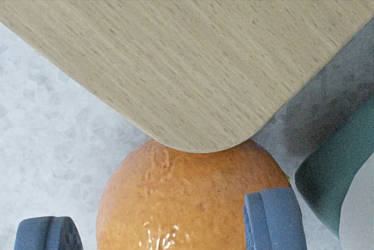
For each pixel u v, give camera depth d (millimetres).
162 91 204
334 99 282
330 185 246
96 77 200
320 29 206
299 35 205
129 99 204
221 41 202
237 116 211
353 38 274
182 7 197
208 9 198
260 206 137
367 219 215
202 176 216
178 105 207
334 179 246
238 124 211
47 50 195
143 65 201
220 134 212
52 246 136
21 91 261
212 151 214
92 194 279
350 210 228
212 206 211
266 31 203
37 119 266
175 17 198
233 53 204
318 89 279
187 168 218
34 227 140
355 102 284
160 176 219
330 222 246
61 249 137
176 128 209
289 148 286
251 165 223
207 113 209
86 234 285
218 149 213
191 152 213
